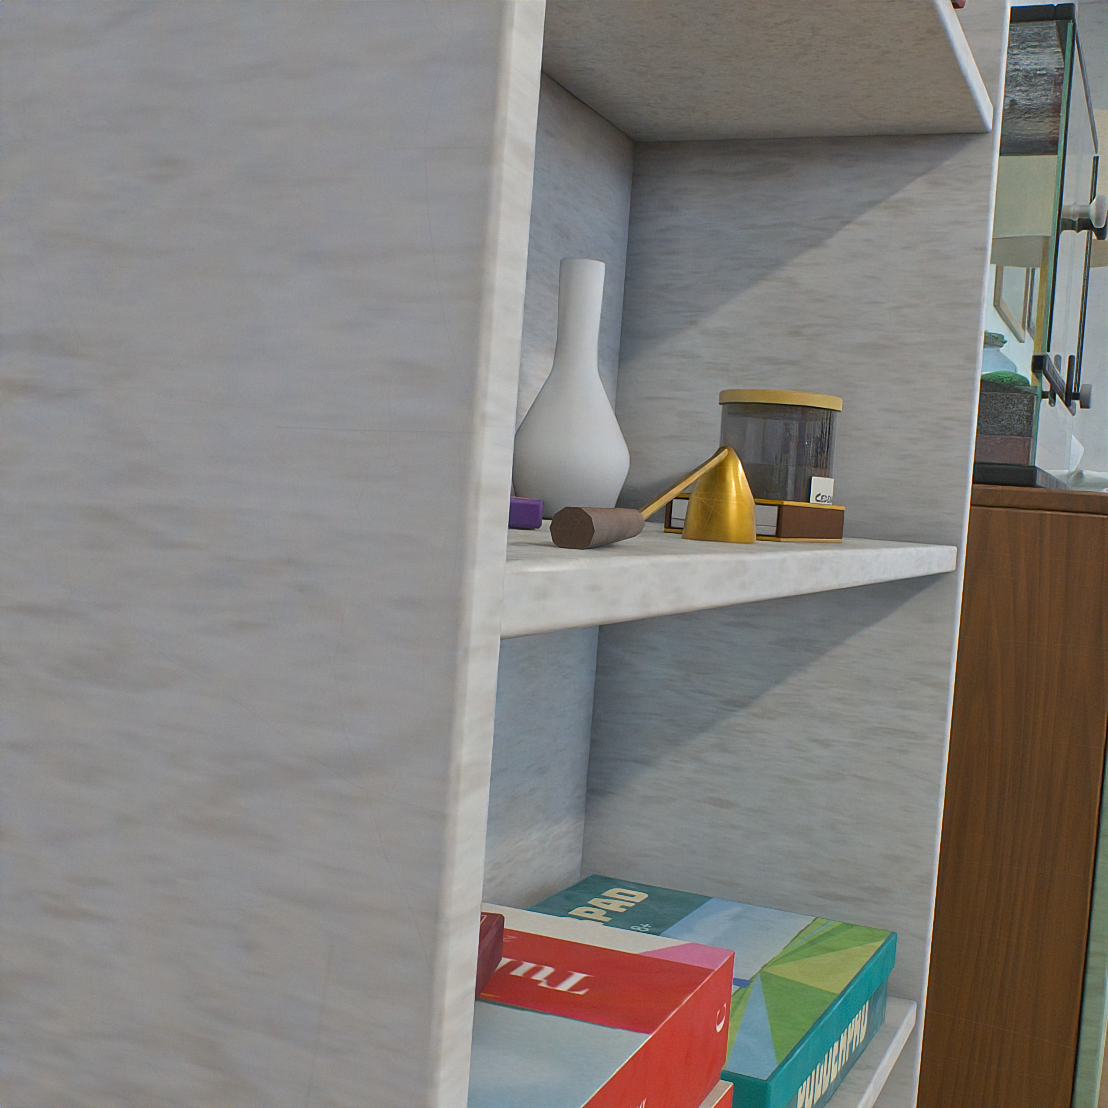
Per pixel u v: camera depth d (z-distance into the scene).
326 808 0.306
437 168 0.293
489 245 0.289
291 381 0.308
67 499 0.332
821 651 1.052
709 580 0.461
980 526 1.179
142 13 0.322
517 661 0.983
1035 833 1.165
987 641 1.178
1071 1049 1.156
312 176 0.305
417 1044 0.298
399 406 0.298
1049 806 1.160
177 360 0.320
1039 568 1.161
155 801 0.324
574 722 1.090
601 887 1.039
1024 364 4.296
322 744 0.306
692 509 0.636
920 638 1.024
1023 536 1.165
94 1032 0.332
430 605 0.295
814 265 1.050
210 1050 0.319
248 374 0.312
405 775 0.298
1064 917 1.157
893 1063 0.944
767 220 1.064
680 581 0.433
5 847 0.341
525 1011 0.497
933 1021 1.199
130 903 0.327
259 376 0.311
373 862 0.302
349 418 0.302
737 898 1.080
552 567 0.341
